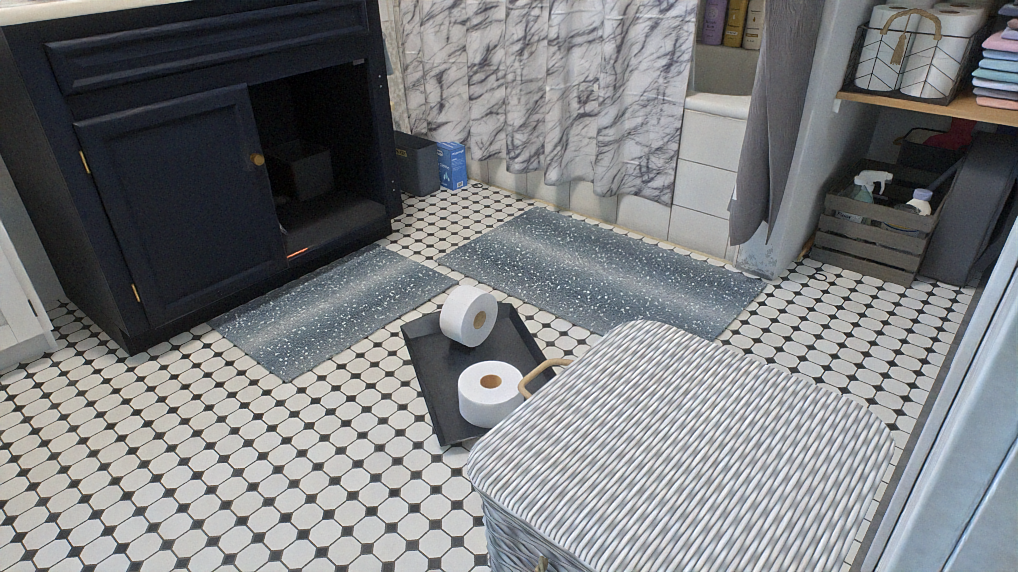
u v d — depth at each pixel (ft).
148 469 4.503
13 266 5.104
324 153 7.409
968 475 0.764
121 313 5.168
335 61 5.880
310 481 4.378
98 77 4.453
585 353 2.447
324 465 4.497
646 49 6.337
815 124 5.682
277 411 4.977
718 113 6.133
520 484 1.909
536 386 5.138
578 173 7.526
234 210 5.544
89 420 4.940
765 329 5.738
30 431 4.853
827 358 5.371
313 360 5.448
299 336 5.747
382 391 5.147
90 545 3.986
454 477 4.379
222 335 5.813
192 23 4.790
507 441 2.057
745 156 5.570
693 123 6.352
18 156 5.224
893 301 6.069
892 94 5.604
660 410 2.156
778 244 6.217
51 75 4.282
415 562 3.833
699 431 2.069
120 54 4.505
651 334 2.524
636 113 6.701
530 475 1.931
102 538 4.027
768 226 5.860
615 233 7.300
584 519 1.795
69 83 4.321
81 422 4.923
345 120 7.086
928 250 6.217
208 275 5.563
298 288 6.438
